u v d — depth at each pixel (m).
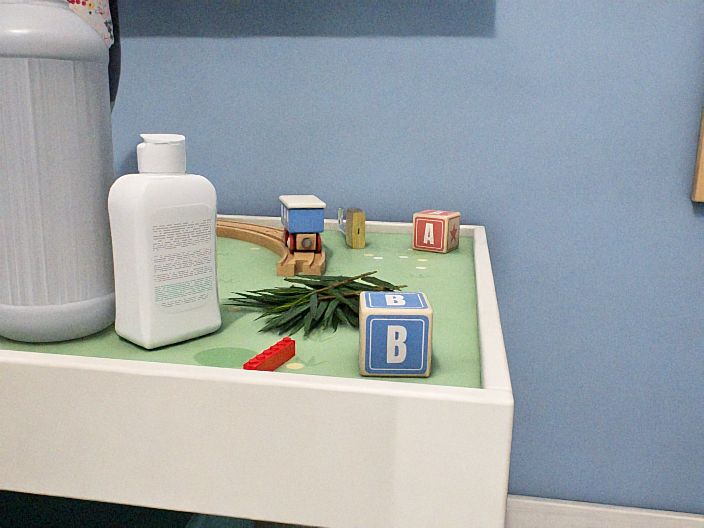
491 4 0.780
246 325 0.465
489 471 0.331
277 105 0.848
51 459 0.373
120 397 0.357
